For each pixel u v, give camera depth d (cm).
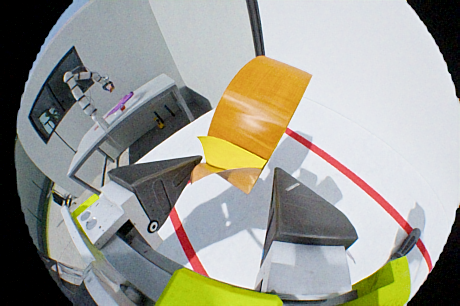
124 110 112.8
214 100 147.2
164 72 181.8
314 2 17.6
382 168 21.8
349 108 31.1
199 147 38.3
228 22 52.0
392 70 14.3
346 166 25.1
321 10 18.2
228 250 20.7
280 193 5.1
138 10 91.8
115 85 140.6
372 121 26.4
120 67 131.0
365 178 22.1
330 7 15.9
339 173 24.7
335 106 35.0
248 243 21.0
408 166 18.9
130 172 5.2
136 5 83.6
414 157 17.1
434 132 9.1
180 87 215.3
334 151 28.2
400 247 10.0
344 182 23.2
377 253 12.6
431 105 8.0
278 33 33.3
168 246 22.5
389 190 18.4
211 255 20.6
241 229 22.8
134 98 129.8
